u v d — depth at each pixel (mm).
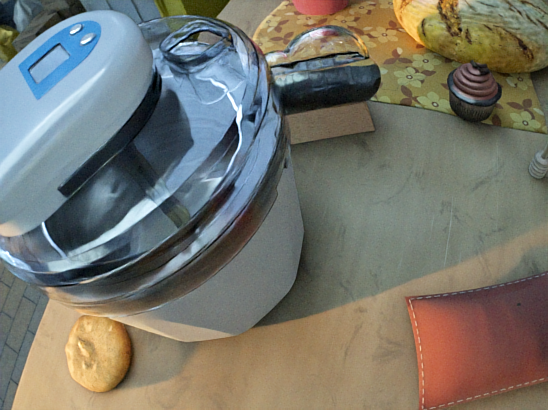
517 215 326
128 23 170
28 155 142
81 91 149
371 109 428
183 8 1597
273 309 336
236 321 287
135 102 178
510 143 367
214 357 324
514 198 335
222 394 306
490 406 251
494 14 382
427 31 427
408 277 324
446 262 322
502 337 242
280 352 316
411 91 428
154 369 329
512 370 233
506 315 250
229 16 607
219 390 308
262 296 288
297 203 298
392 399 276
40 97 152
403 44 477
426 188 363
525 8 378
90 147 167
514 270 302
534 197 330
